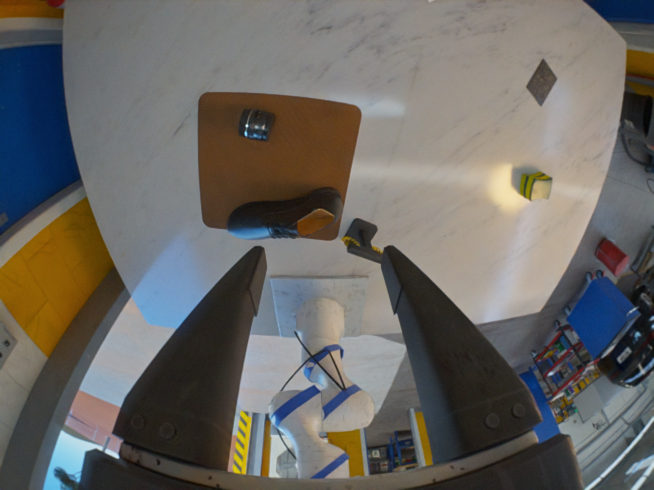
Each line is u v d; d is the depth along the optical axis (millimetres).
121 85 400
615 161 1314
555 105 452
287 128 507
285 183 577
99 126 443
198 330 72
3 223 443
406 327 90
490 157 551
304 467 377
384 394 3177
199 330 72
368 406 497
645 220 1712
